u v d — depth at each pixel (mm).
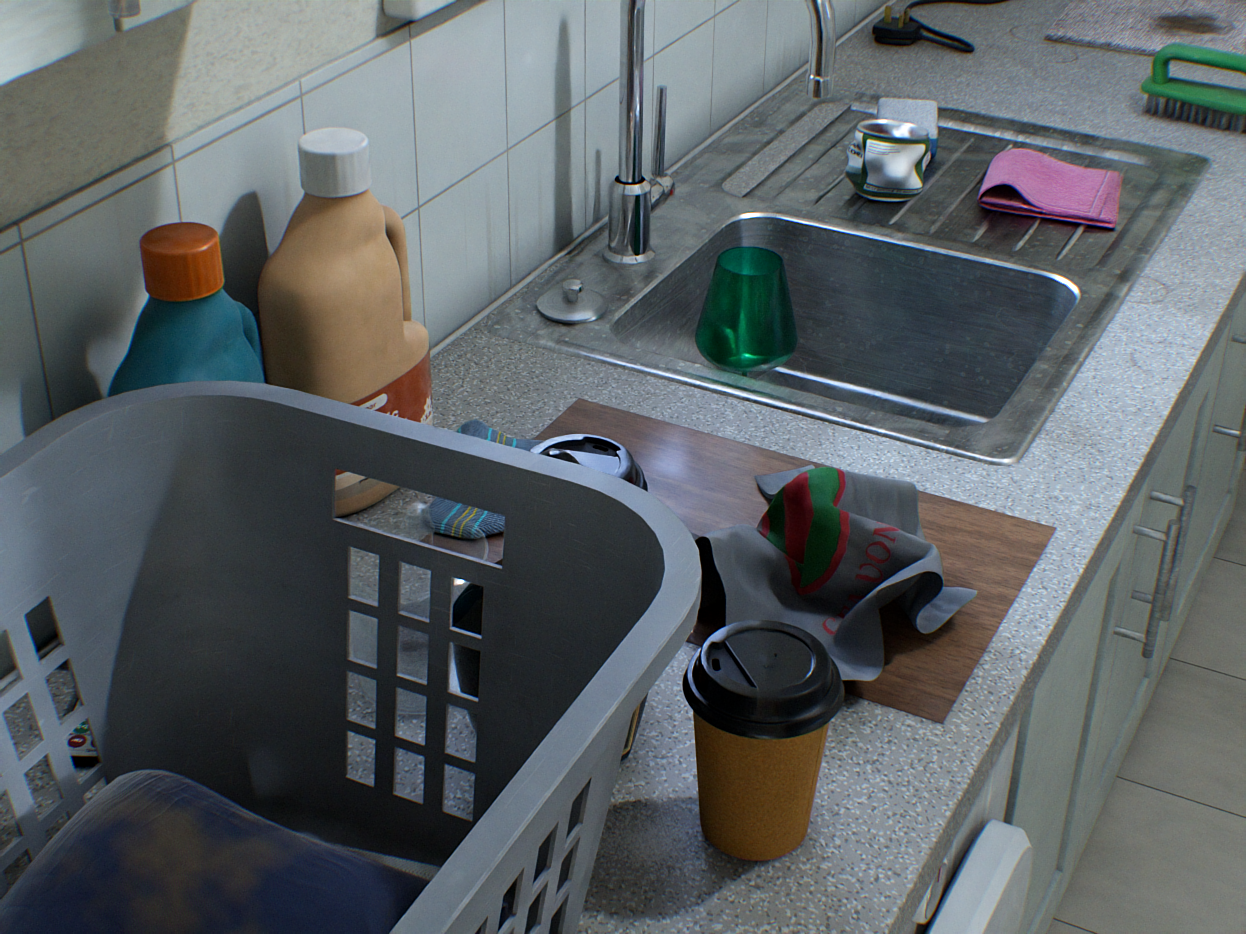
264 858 957
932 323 1884
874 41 2396
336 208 1327
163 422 1040
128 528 1047
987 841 1467
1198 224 1912
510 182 1718
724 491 1461
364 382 1376
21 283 1175
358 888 949
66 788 1033
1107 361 1654
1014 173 1962
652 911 1073
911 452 1516
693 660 1088
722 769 1074
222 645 1094
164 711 1091
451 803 1150
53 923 916
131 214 1253
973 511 1440
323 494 1042
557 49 1733
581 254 1824
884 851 1117
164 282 1172
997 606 1332
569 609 994
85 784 1047
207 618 1087
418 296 1622
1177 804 2493
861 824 1137
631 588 950
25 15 695
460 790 1160
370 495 1428
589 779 885
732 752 1061
